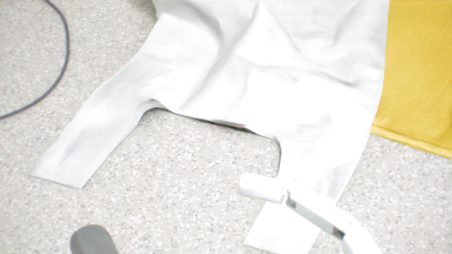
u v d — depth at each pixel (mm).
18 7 1269
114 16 1239
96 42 1206
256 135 1073
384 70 1128
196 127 1089
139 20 1230
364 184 1011
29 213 1019
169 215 1003
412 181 1009
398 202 991
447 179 1007
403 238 958
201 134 1080
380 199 995
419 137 1049
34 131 1104
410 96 1095
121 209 1013
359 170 1025
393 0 1217
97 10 1251
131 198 1023
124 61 1177
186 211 1004
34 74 1173
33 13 1257
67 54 1188
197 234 982
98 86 1149
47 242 990
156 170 1048
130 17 1235
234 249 965
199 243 974
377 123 1069
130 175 1046
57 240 991
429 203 987
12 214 1020
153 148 1071
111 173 1050
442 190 997
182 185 1030
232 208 1002
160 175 1042
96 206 1019
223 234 980
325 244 961
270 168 1037
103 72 1166
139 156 1064
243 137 1072
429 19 1186
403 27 1179
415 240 955
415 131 1055
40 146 1087
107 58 1183
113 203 1020
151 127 1094
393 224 972
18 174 1060
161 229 990
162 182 1035
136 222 999
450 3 1204
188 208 1007
